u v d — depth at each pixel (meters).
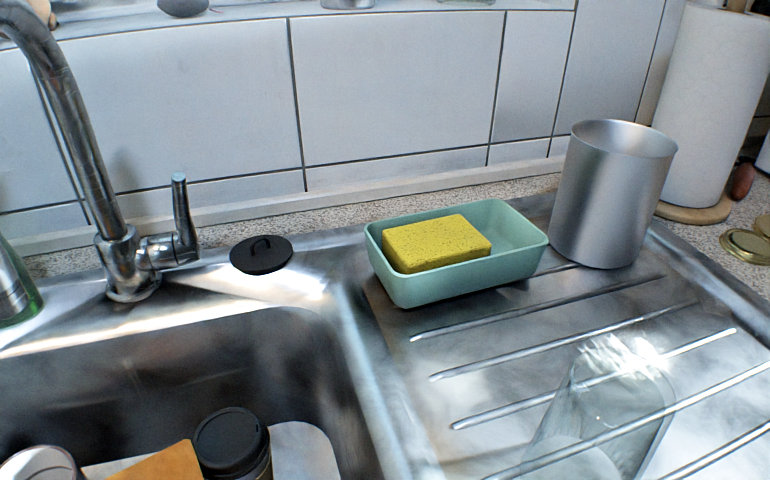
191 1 0.436
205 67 0.442
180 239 0.405
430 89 0.533
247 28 0.435
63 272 0.449
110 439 0.425
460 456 0.300
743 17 0.415
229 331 0.405
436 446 0.307
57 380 0.372
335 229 0.517
